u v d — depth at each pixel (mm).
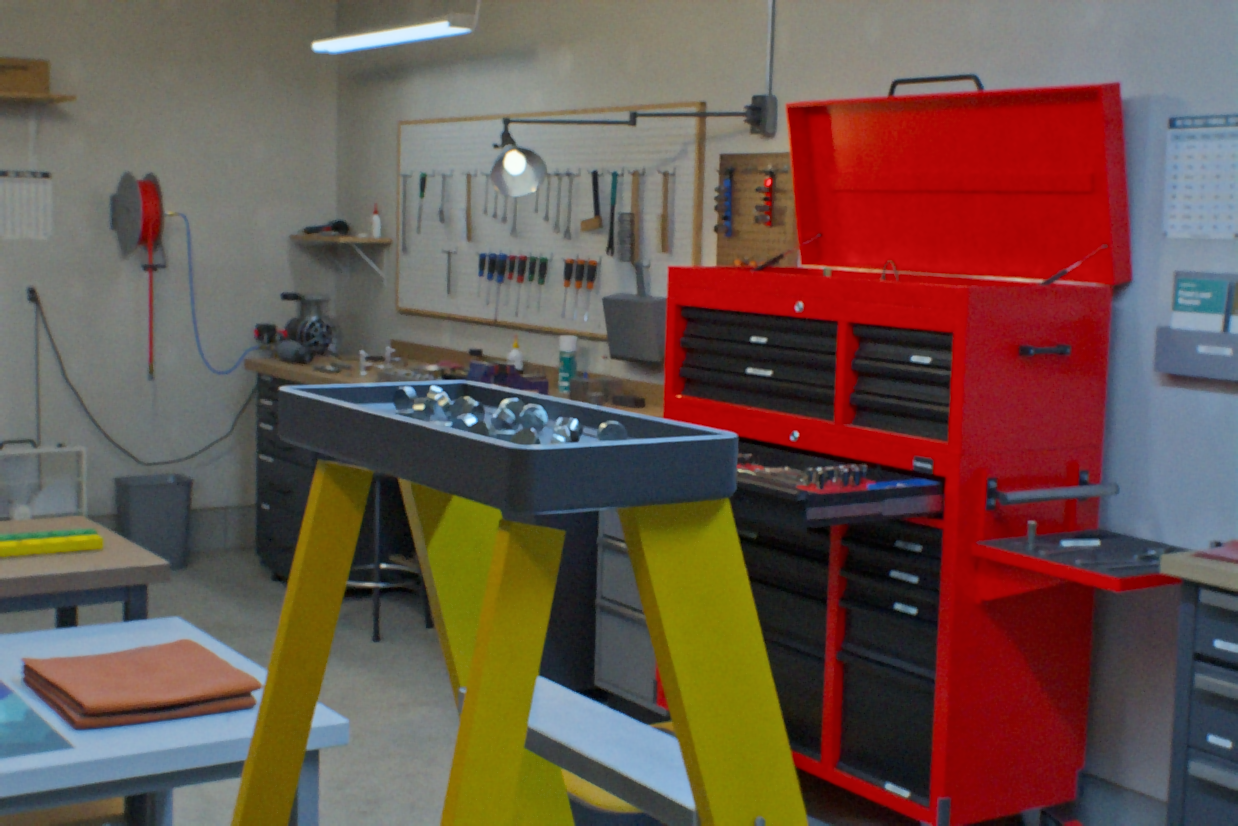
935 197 4687
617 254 5867
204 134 7646
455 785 1088
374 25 7610
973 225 4591
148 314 7598
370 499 6922
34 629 6364
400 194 7407
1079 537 4002
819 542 4405
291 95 7843
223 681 2642
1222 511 4010
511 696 1099
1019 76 4479
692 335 4895
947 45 4691
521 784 1496
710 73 5583
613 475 1080
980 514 3991
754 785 1176
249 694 2643
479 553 1438
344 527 1342
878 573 4206
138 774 2418
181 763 2451
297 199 7912
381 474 6288
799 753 4490
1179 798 3584
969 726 4054
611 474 1079
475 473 1086
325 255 8016
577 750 1294
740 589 1159
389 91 7512
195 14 7566
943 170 4640
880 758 4244
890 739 4211
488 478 1073
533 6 6482
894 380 4176
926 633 4092
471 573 1437
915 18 4790
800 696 4493
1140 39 4153
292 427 1326
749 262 5340
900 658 4166
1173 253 4097
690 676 1141
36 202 7286
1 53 7148
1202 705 3527
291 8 7799
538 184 5564
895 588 4138
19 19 7172
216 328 7771
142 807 3252
